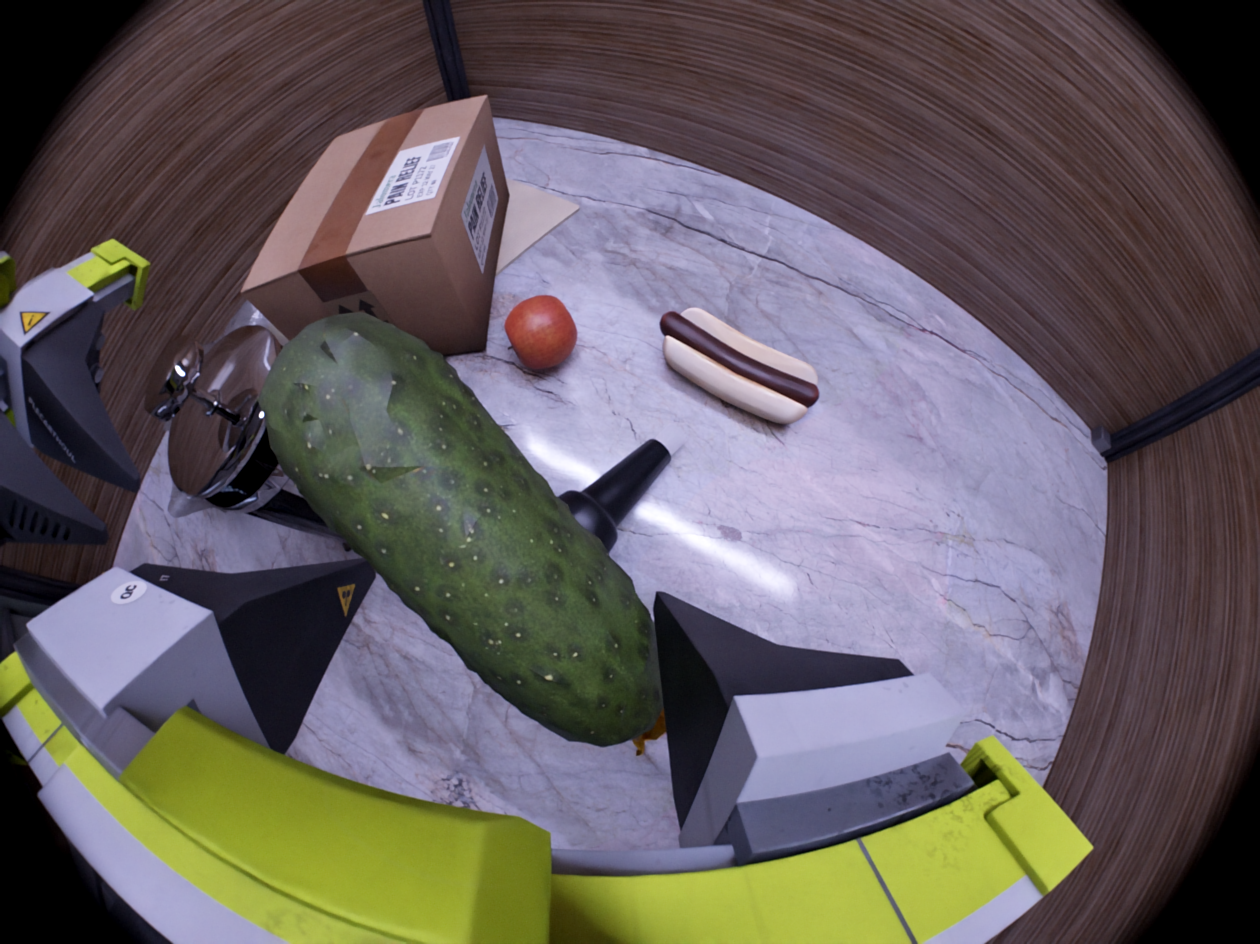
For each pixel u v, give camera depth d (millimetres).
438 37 352
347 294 262
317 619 74
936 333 408
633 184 455
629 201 444
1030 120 170
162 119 119
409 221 232
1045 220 245
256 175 294
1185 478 204
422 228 229
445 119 281
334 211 241
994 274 350
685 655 76
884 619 315
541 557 84
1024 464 364
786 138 373
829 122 324
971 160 257
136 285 73
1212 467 155
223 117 193
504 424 355
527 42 361
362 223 234
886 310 411
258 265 227
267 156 290
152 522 308
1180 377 199
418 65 377
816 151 368
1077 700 274
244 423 139
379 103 379
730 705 51
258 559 309
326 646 77
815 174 398
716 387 338
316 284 242
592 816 265
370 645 296
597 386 367
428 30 334
